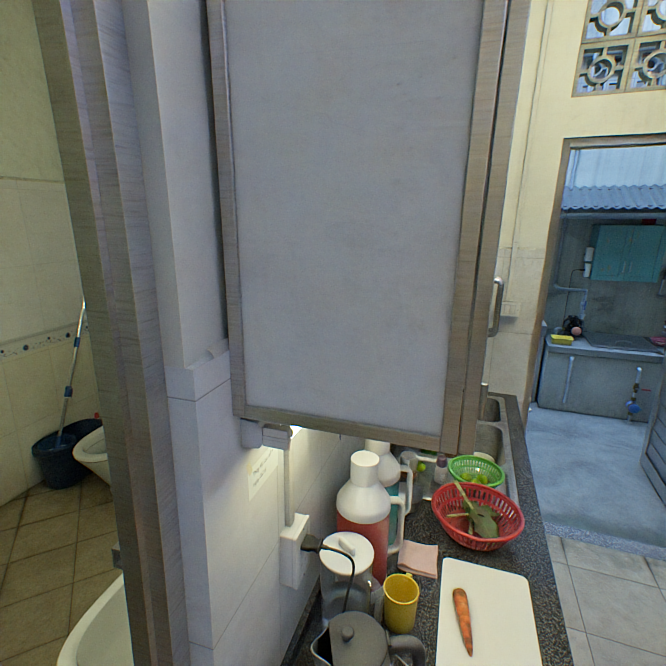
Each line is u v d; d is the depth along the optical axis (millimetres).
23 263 2759
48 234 2895
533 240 2217
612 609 2133
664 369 3078
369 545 1036
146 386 519
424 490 1608
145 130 469
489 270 477
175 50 473
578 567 2365
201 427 565
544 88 2042
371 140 484
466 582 1207
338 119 489
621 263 3986
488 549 1298
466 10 427
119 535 601
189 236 522
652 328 4317
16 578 2267
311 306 559
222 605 671
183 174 502
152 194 487
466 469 1705
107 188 459
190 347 545
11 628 2011
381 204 498
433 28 439
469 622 1072
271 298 574
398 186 487
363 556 1002
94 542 2491
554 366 4080
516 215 2211
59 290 3006
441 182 473
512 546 1349
